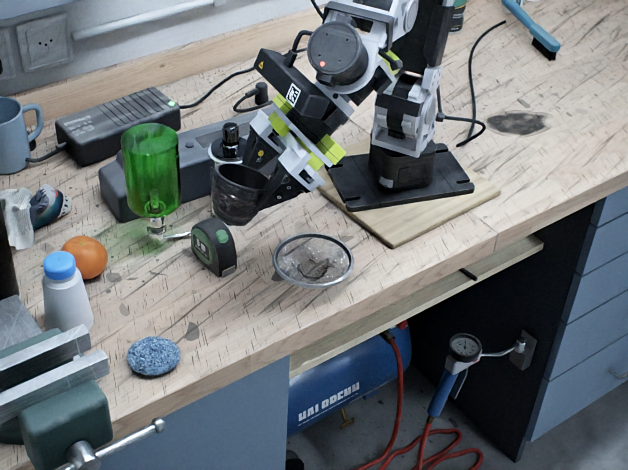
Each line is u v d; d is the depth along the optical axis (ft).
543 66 5.885
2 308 3.650
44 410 3.209
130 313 4.065
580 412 7.579
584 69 5.880
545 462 7.185
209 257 4.218
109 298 4.130
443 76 5.735
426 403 7.579
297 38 3.517
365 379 6.853
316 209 4.678
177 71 5.517
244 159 3.871
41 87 5.063
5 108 4.779
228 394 4.266
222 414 4.326
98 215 4.565
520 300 6.416
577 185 4.933
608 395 7.731
